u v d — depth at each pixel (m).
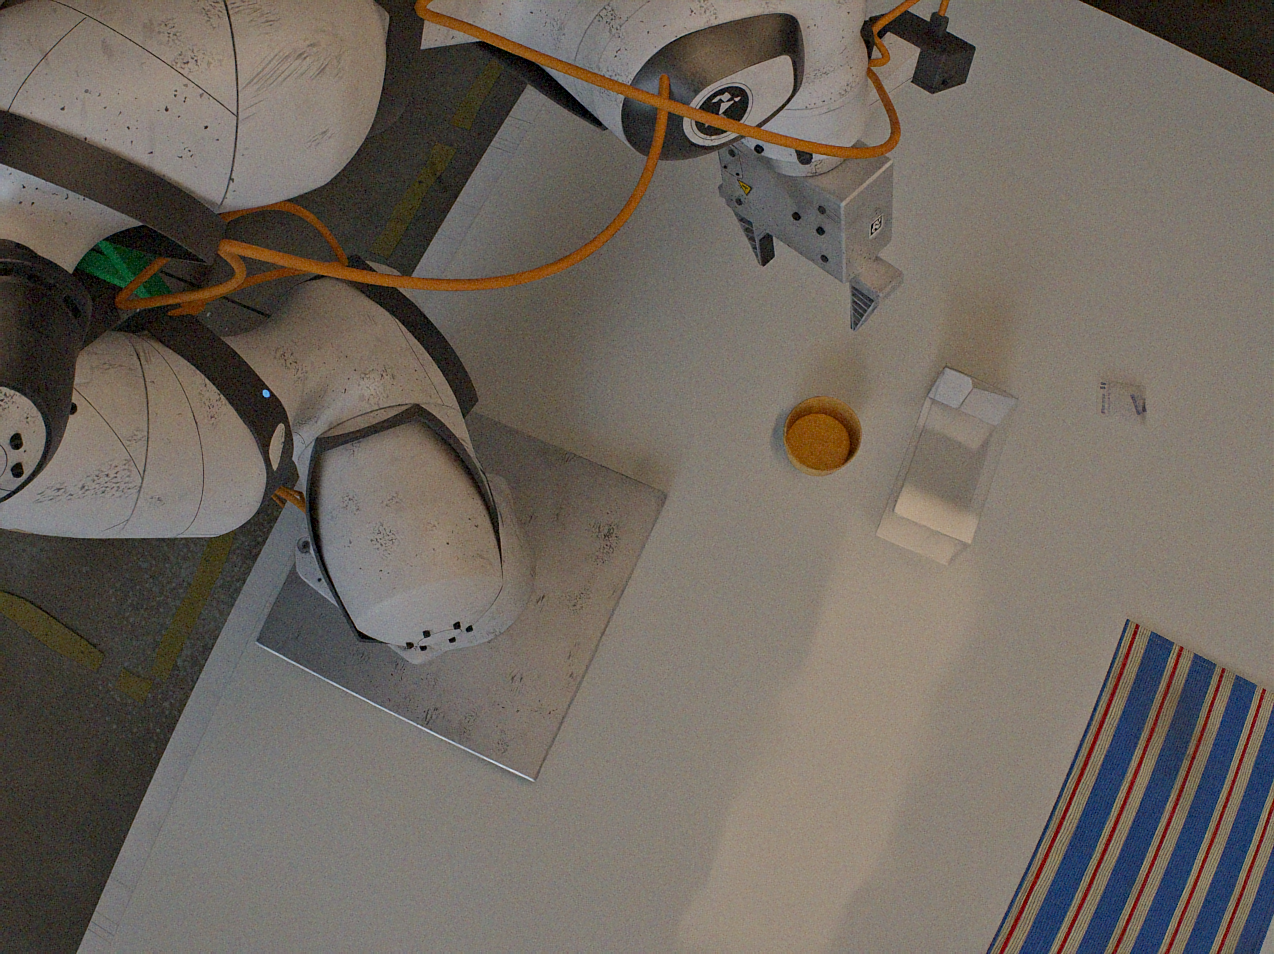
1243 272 1.132
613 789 0.974
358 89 0.439
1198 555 1.030
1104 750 0.970
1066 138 1.185
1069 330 1.108
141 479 0.522
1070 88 1.209
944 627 1.014
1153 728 0.975
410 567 0.630
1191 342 1.104
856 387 1.089
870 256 0.748
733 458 1.068
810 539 1.043
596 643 0.999
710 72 0.537
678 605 1.025
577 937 0.932
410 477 0.643
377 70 0.452
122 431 0.509
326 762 0.982
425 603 0.634
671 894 0.943
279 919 0.935
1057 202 1.157
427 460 0.652
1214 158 1.181
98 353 0.513
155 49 0.376
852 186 0.680
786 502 1.054
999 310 1.115
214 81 0.392
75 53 0.362
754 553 1.039
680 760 0.981
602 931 0.934
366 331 0.661
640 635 1.017
